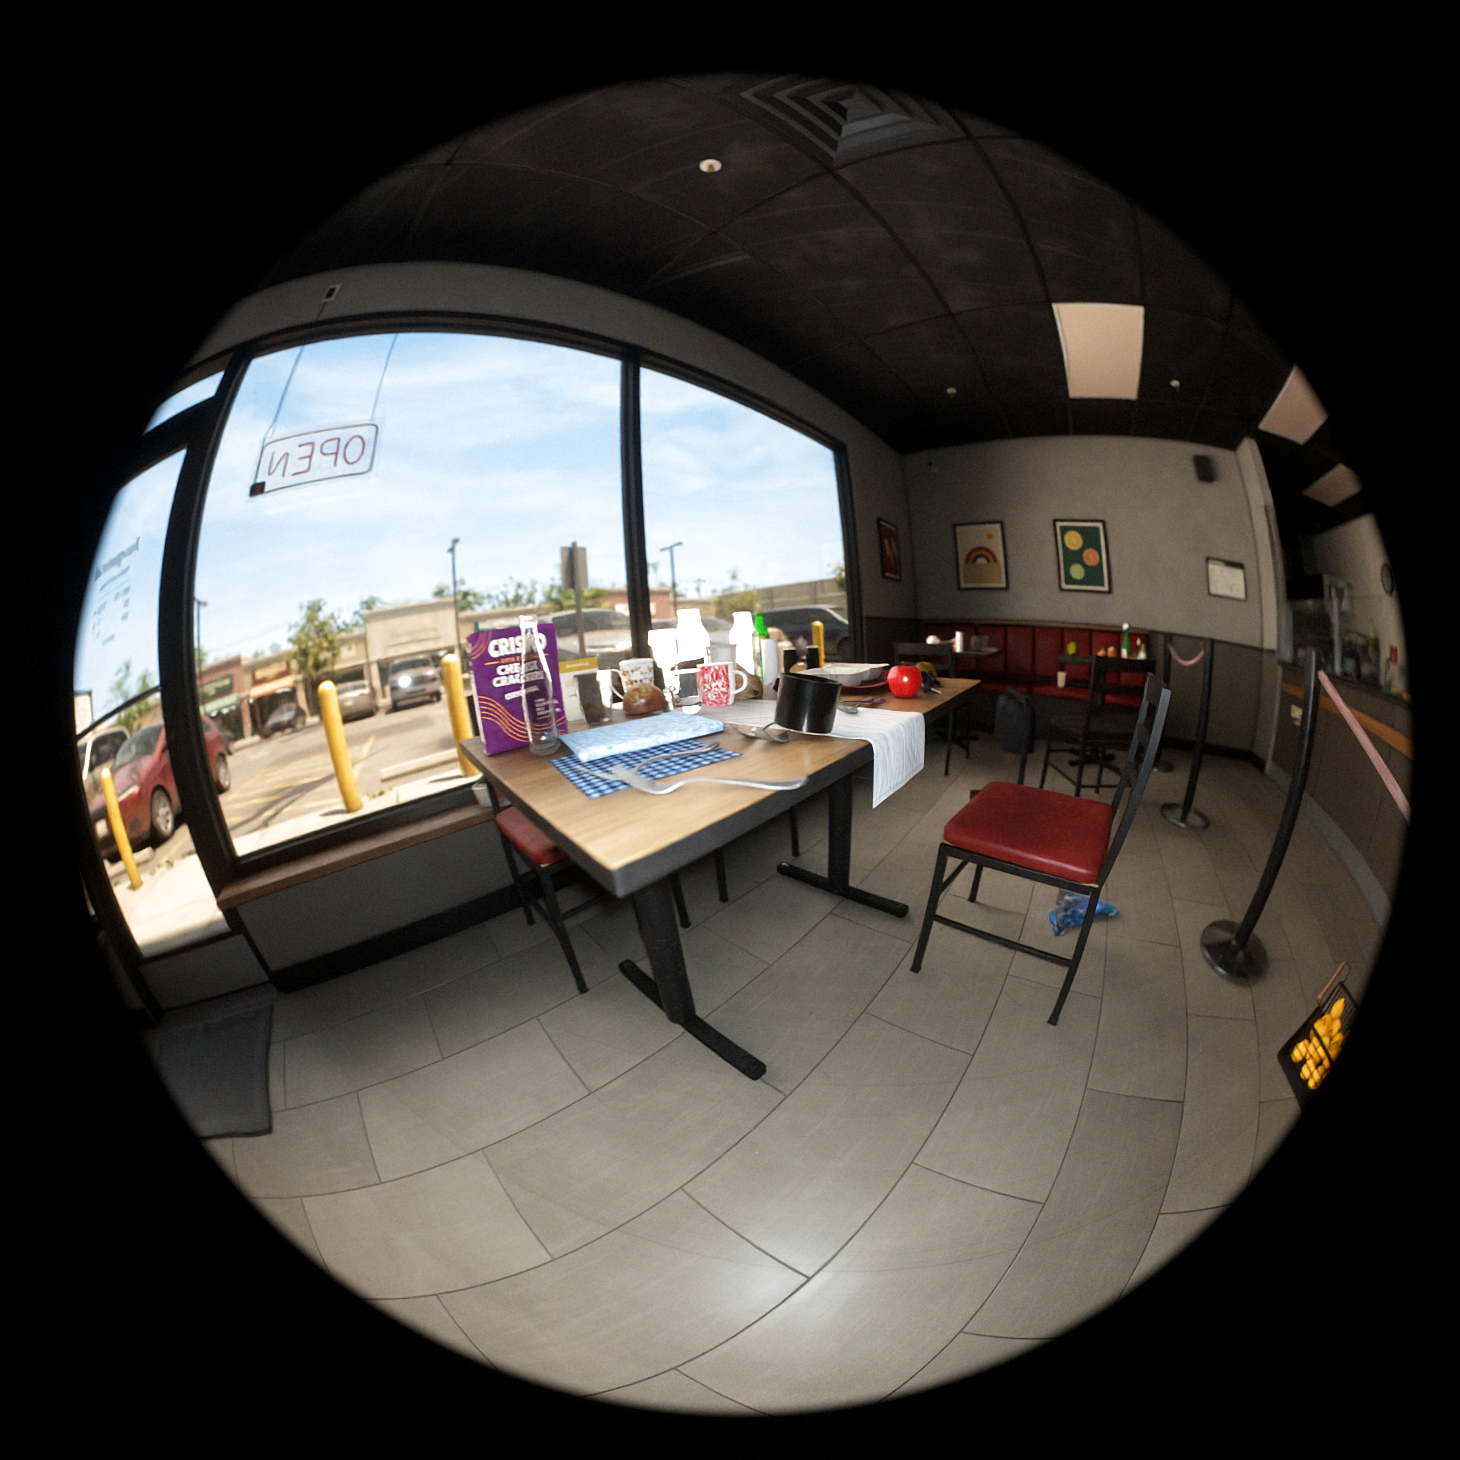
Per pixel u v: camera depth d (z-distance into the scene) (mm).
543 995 945
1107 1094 401
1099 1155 273
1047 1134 390
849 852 1316
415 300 522
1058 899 1099
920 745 688
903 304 1205
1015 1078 559
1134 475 1871
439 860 1136
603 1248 287
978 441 2782
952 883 1340
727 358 1679
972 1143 445
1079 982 745
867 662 3113
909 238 689
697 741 619
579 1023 860
